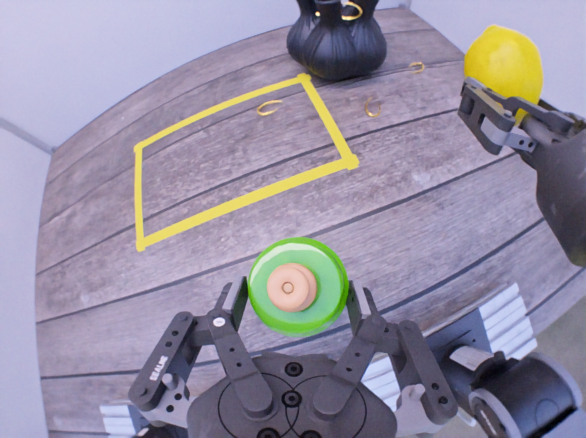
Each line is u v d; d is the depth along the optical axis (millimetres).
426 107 423
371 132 417
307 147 423
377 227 362
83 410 304
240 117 469
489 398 124
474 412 142
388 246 351
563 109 281
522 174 348
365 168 396
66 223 466
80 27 340
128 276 391
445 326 262
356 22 338
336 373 79
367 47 365
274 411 66
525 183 342
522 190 339
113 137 531
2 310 316
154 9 394
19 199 438
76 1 290
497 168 361
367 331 106
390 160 395
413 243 346
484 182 357
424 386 72
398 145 402
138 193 448
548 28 241
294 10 533
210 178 431
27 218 454
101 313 373
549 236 302
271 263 150
